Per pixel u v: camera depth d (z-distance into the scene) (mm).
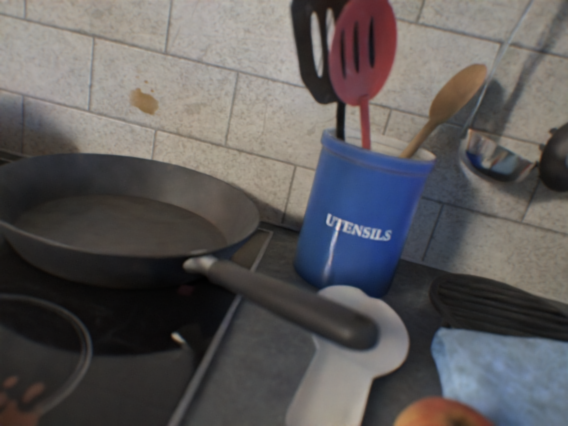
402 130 593
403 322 487
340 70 396
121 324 374
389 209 468
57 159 563
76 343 343
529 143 573
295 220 656
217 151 642
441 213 618
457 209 613
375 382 386
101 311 384
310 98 599
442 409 271
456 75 541
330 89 418
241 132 628
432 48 557
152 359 345
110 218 538
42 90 656
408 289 562
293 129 615
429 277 608
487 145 486
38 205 528
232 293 455
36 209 519
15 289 386
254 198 655
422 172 462
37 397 291
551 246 608
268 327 426
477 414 275
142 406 303
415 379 402
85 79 641
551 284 624
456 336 400
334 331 289
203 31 594
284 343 408
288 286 338
